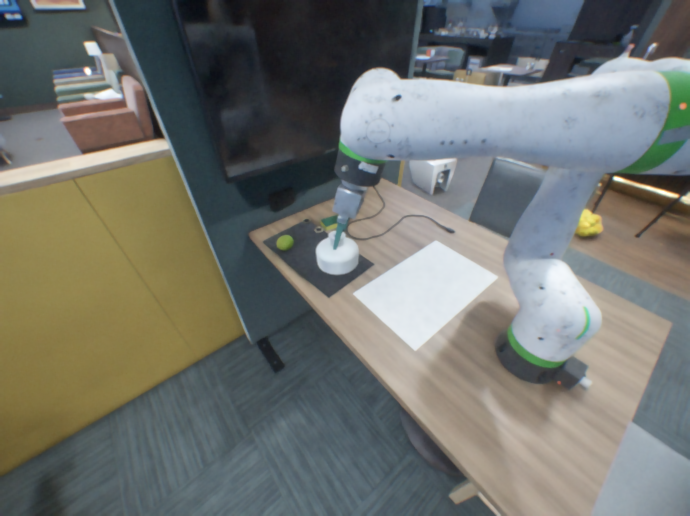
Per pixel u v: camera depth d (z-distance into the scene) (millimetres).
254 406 1360
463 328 828
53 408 1149
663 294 1876
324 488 1128
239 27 750
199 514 1071
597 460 587
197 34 703
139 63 712
